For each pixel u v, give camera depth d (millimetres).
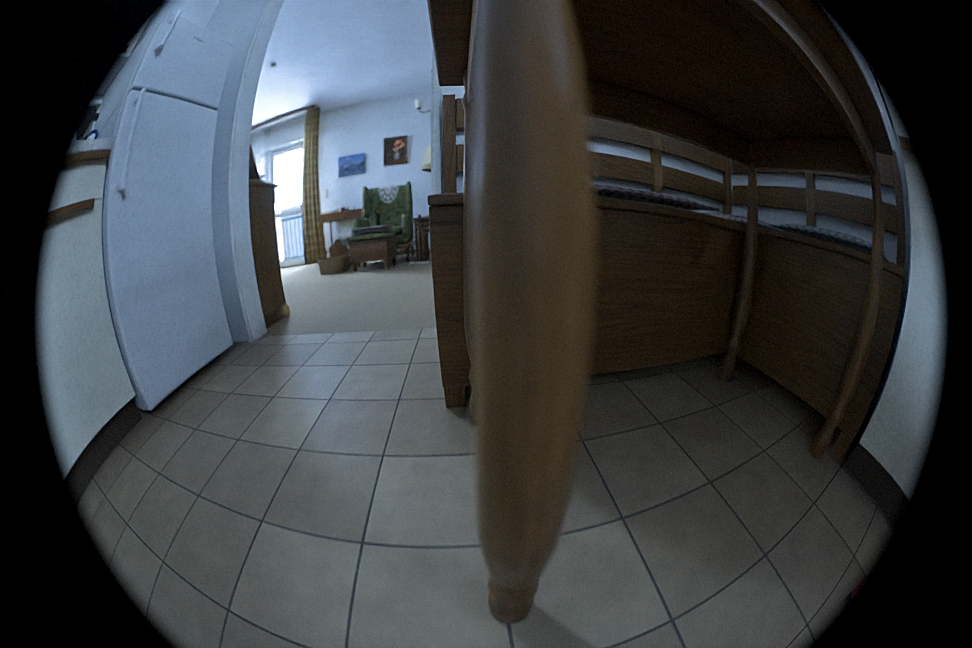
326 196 3715
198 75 328
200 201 620
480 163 78
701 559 230
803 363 420
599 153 904
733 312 628
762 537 208
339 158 3536
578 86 65
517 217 75
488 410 100
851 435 213
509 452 99
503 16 54
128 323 323
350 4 1095
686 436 493
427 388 737
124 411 288
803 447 331
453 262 544
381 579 255
